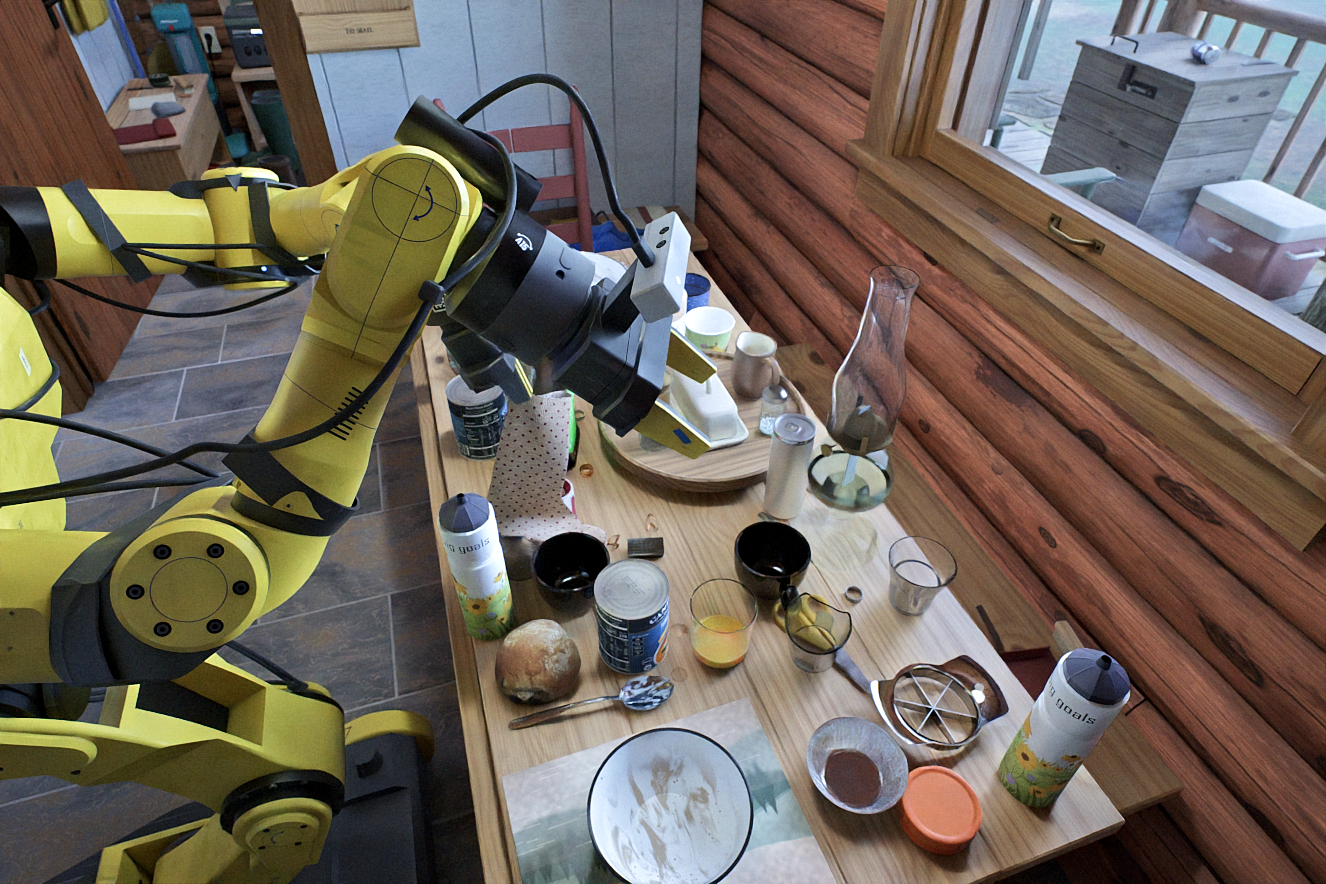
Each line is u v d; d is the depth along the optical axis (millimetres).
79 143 2614
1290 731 1007
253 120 4029
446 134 493
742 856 766
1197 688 1127
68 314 2413
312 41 1987
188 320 2888
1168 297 1090
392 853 1291
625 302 528
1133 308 1112
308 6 1984
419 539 2076
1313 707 966
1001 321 1358
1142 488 1159
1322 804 988
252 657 982
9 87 2269
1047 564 1366
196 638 437
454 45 2160
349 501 503
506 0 2132
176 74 4053
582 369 533
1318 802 992
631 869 739
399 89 2185
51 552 441
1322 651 964
